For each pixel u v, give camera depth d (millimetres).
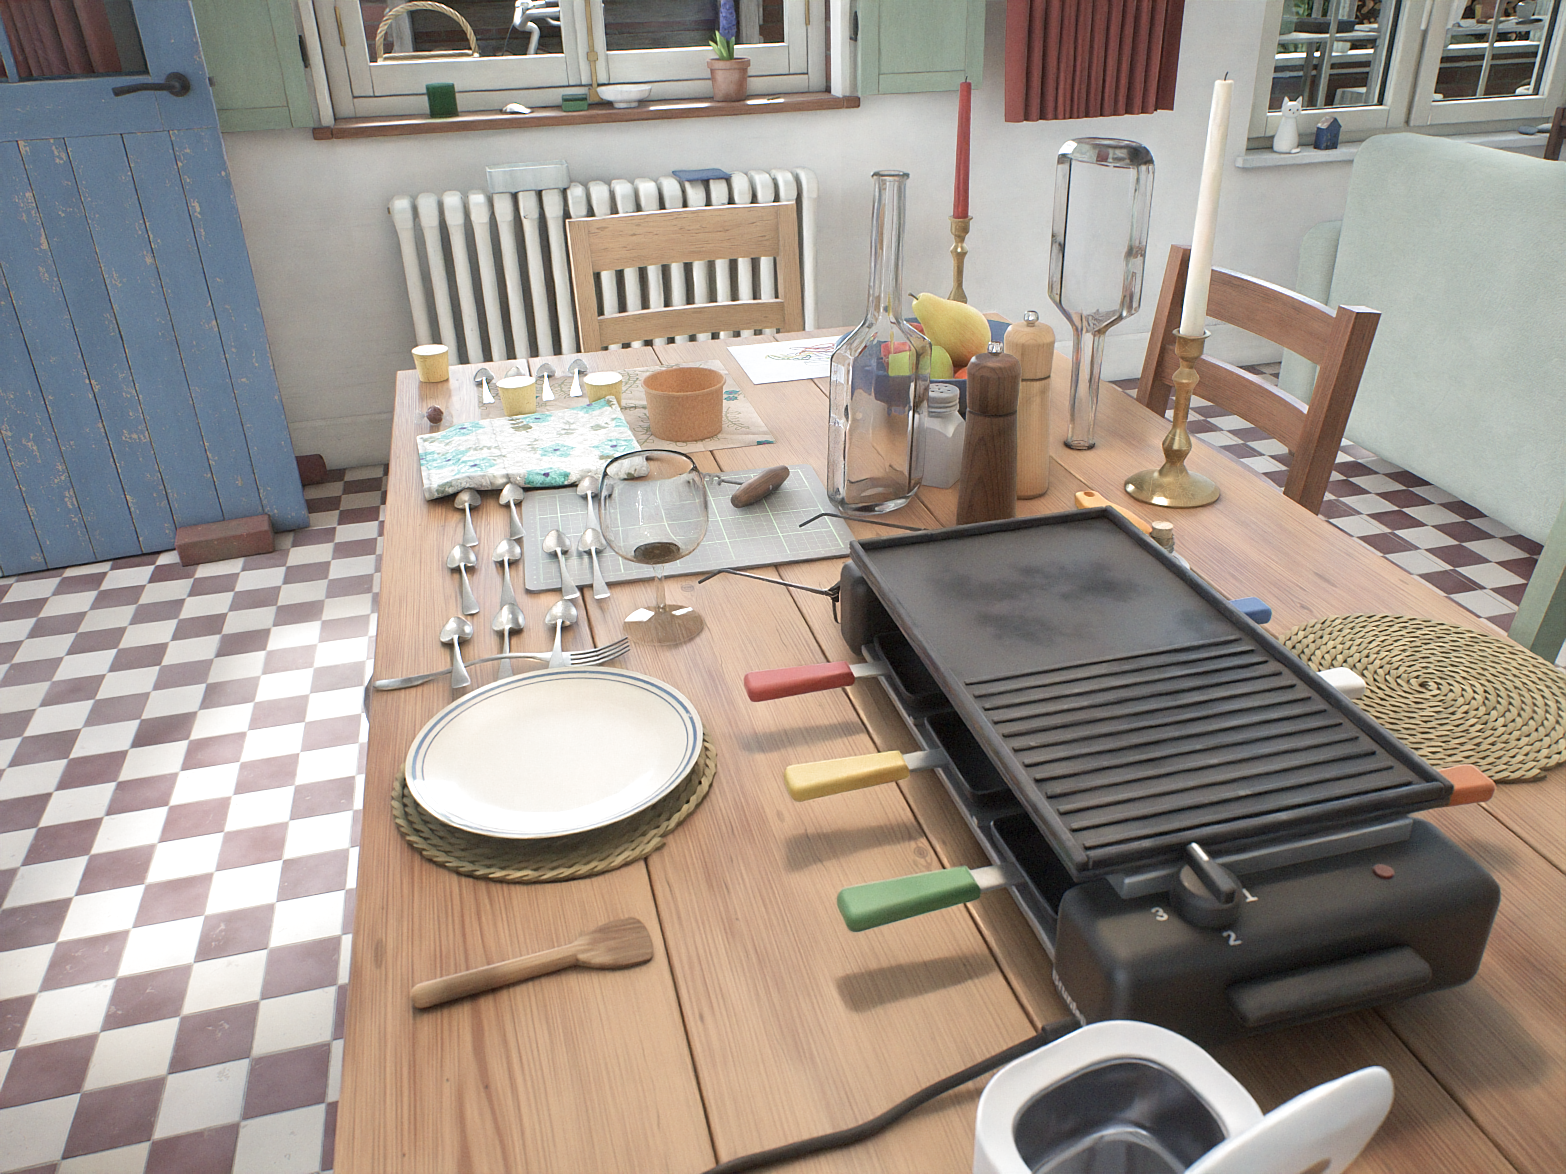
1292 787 630
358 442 3345
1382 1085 408
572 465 1276
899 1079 597
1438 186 2576
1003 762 648
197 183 2607
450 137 3075
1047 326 1150
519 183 3006
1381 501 2995
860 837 759
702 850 752
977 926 692
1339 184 3760
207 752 2179
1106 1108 538
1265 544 1105
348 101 3108
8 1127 1488
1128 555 870
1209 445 1597
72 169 2519
